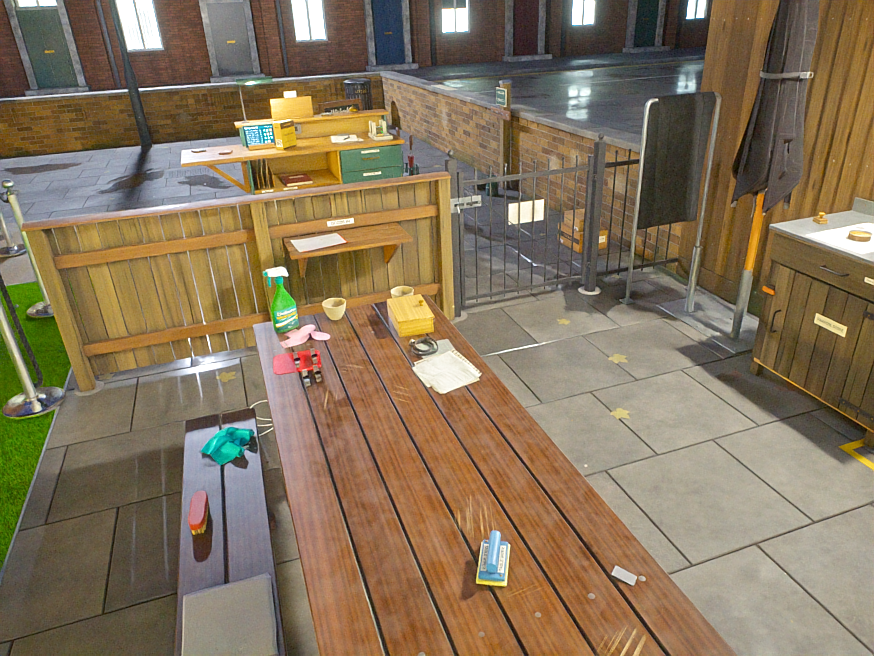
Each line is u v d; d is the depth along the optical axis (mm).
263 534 2019
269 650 1633
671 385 3525
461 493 1700
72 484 2968
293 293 3968
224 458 2367
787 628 2150
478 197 4089
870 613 2189
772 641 2109
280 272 2519
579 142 5908
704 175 4461
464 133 8547
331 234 3788
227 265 3757
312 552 1534
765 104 3287
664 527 2581
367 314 2725
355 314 2730
